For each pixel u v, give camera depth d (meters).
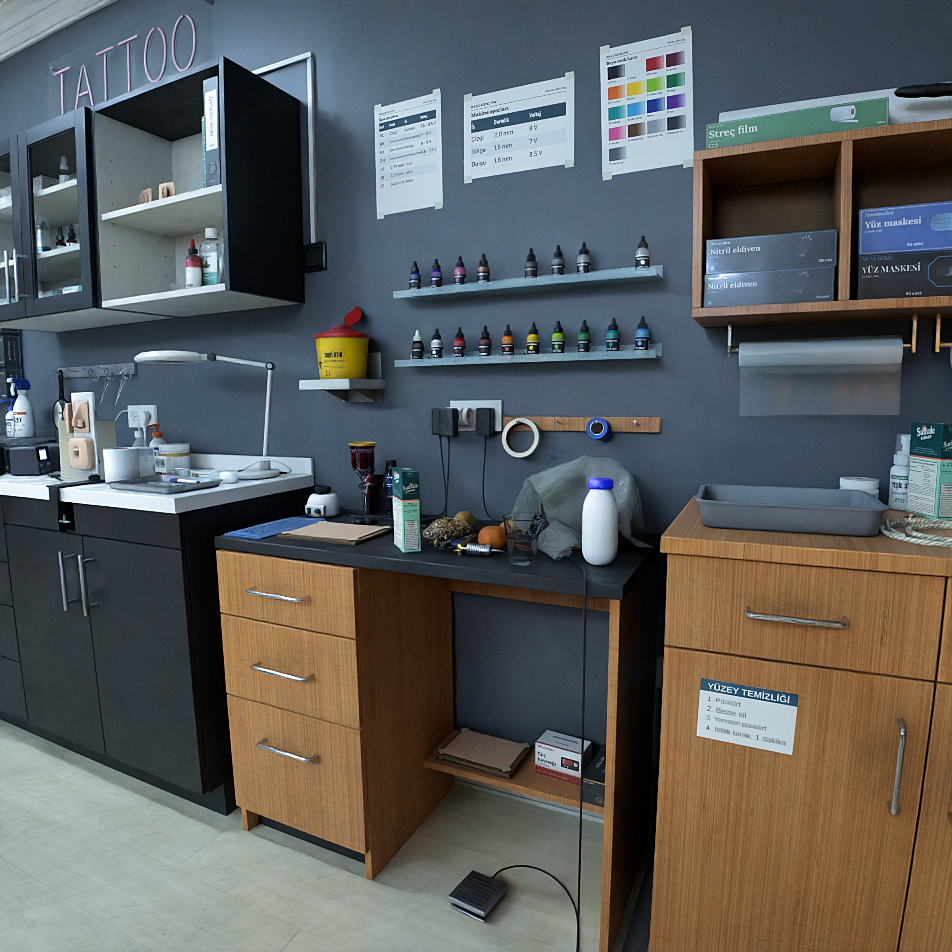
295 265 1.853
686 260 1.422
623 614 1.153
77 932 1.275
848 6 1.222
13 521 1.860
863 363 1.217
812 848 0.988
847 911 0.973
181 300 1.787
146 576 1.604
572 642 1.648
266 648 1.486
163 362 1.875
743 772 1.025
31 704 1.941
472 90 1.596
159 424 2.132
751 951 1.048
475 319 1.665
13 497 1.846
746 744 1.017
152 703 1.656
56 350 2.473
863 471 1.314
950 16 1.148
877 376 1.283
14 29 2.344
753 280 1.202
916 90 1.043
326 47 1.771
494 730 1.780
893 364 1.268
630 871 1.381
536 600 1.635
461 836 1.608
